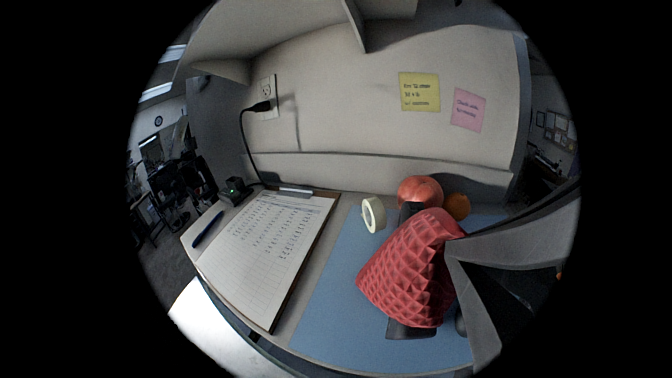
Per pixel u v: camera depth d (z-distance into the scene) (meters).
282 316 0.113
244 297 0.119
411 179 0.236
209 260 0.152
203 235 0.202
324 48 0.215
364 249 0.209
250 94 0.300
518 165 0.203
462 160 0.259
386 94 0.242
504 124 0.184
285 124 0.325
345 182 0.341
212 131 0.415
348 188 0.347
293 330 0.098
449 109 0.220
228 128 0.381
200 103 0.359
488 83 0.159
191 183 1.936
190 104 0.381
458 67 0.170
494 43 0.096
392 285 0.073
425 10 0.117
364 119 0.278
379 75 0.226
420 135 0.264
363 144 0.305
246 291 0.129
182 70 0.082
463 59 0.156
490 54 0.119
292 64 0.243
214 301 0.159
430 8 0.109
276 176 0.393
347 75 0.239
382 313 0.121
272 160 0.368
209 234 0.211
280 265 0.178
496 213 0.229
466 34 0.118
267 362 0.073
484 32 0.092
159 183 0.819
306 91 0.273
